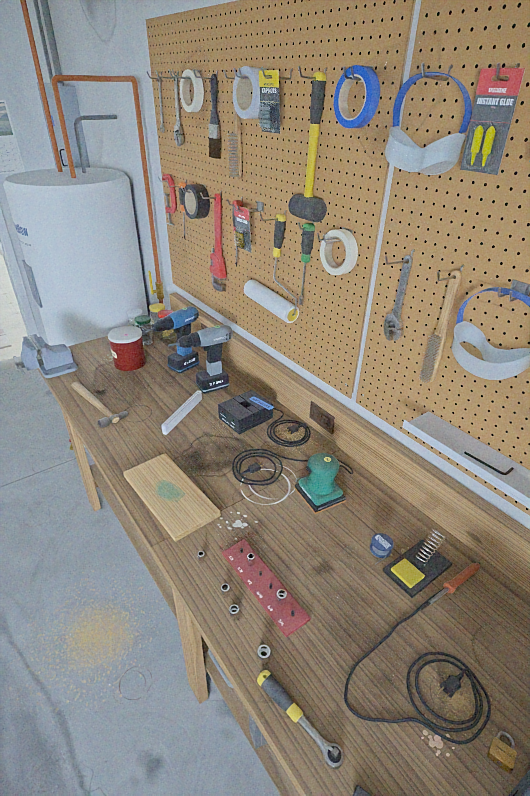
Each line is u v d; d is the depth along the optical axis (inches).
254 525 47.17
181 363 70.53
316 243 49.76
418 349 43.27
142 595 79.05
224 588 40.64
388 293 43.97
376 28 36.12
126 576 82.05
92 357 75.47
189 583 41.59
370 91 36.86
